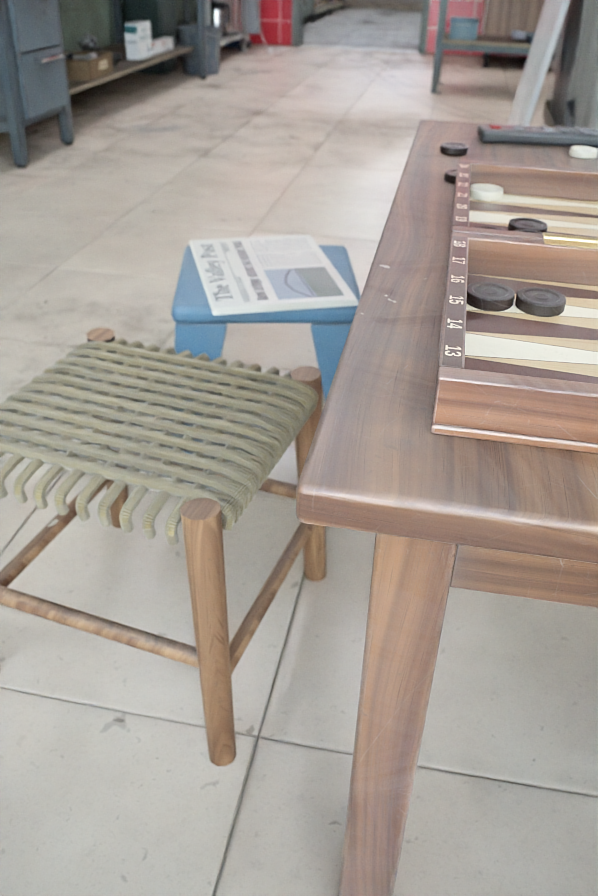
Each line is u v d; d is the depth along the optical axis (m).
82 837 0.708
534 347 0.482
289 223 2.255
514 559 0.426
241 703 0.841
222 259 1.198
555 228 0.687
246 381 0.822
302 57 5.545
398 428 0.410
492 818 0.734
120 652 0.896
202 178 2.657
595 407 0.379
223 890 0.671
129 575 1.005
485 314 0.522
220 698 0.727
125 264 1.946
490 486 0.368
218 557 0.651
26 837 0.706
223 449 0.713
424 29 5.901
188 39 4.567
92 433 0.731
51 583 0.988
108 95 4.036
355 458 0.385
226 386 0.825
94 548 1.047
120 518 0.651
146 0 4.470
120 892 0.667
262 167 2.802
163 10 4.516
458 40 4.144
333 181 2.661
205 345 1.093
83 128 3.322
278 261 1.196
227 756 0.769
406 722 0.497
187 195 2.477
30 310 1.699
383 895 0.617
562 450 0.396
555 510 0.354
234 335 1.613
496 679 0.876
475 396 0.388
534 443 0.396
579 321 0.517
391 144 3.178
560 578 0.427
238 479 0.688
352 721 0.825
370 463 0.382
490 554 0.427
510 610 0.967
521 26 5.140
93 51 3.516
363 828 0.571
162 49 4.200
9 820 0.719
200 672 0.717
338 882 0.680
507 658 0.902
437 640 0.454
